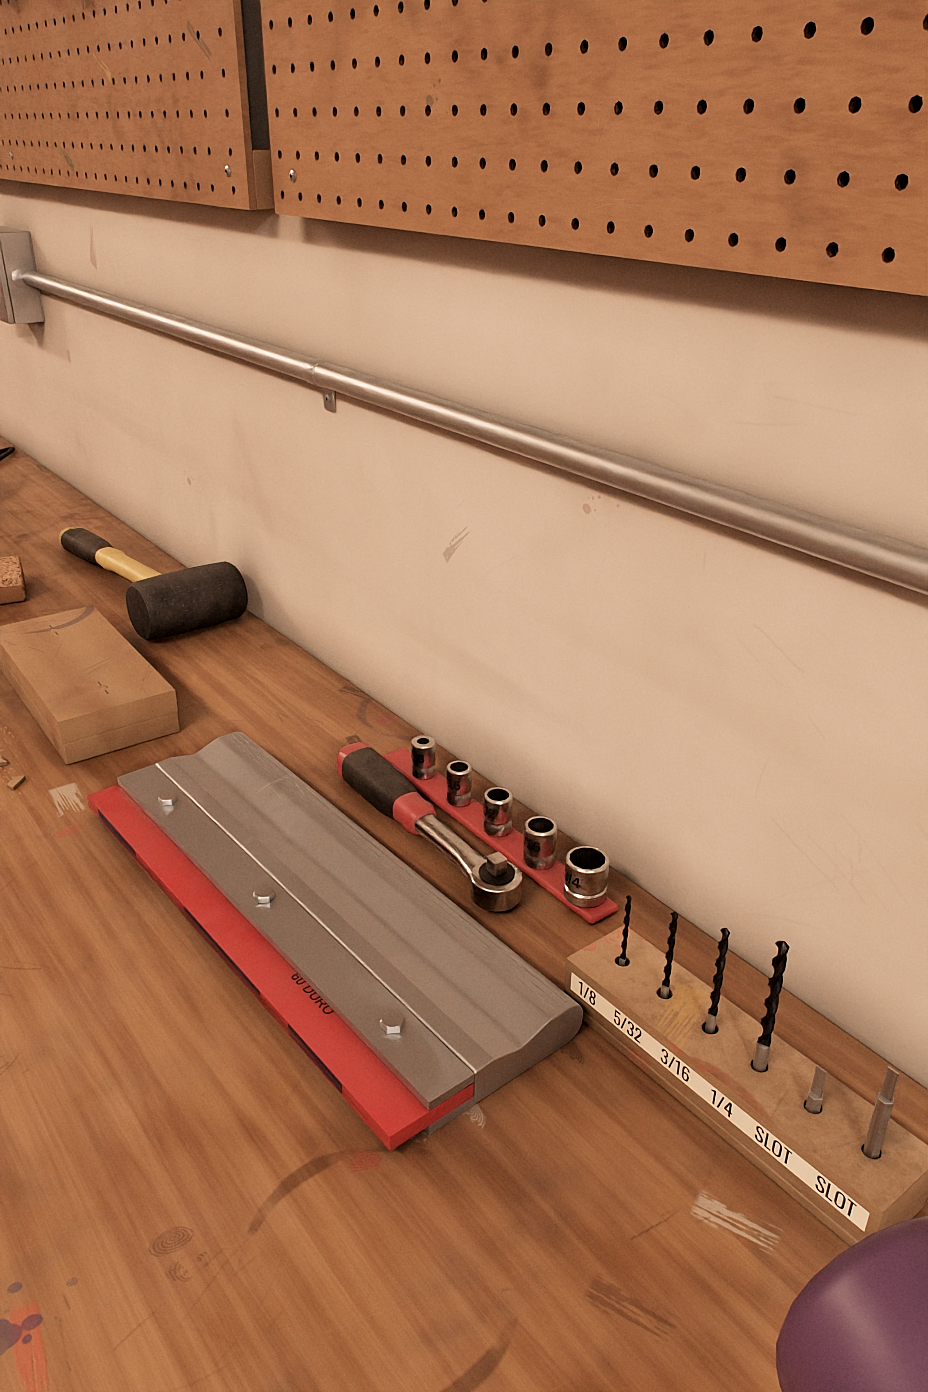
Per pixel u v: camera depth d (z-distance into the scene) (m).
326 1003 0.561
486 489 0.697
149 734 0.829
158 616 0.962
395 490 0.786
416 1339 0.422
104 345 1.188
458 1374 0.410
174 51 0.816
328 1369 0.412
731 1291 0.440
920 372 0.438
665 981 0.539
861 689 0.505
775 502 0.505
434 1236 0.461
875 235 0.410
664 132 0.475
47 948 0.622
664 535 0.580
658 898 0.672
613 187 0.507
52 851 0.705
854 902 0.545
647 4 0.464
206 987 0.594
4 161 1.207
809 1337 0.202
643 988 0.548
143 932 0.634
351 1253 0.454
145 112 0.886
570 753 0.704
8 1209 0.472
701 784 0.611
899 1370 0.186
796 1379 0.204
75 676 0.846
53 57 1.010
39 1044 0.557
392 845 0.712
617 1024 0.547
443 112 0.589
